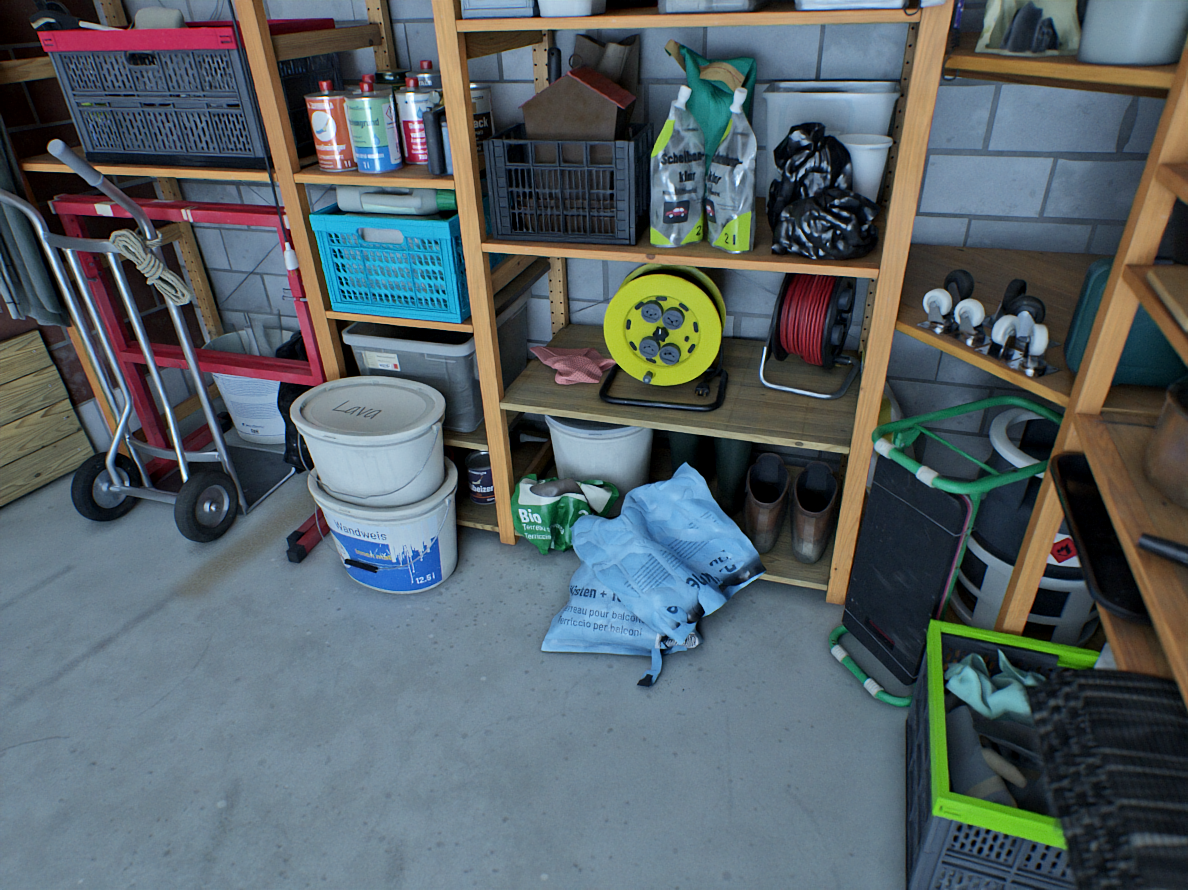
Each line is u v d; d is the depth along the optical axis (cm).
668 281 166.6
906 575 148.3
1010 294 136.7
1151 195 96.3
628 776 144.8
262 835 137.2
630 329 175.4
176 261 260.1
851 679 162.7
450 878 129.5
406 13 195.1
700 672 165.7
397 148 166.7
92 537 214.6
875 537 154.3
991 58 113.9
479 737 153.4
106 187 163.6
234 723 158.4
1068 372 123.5
